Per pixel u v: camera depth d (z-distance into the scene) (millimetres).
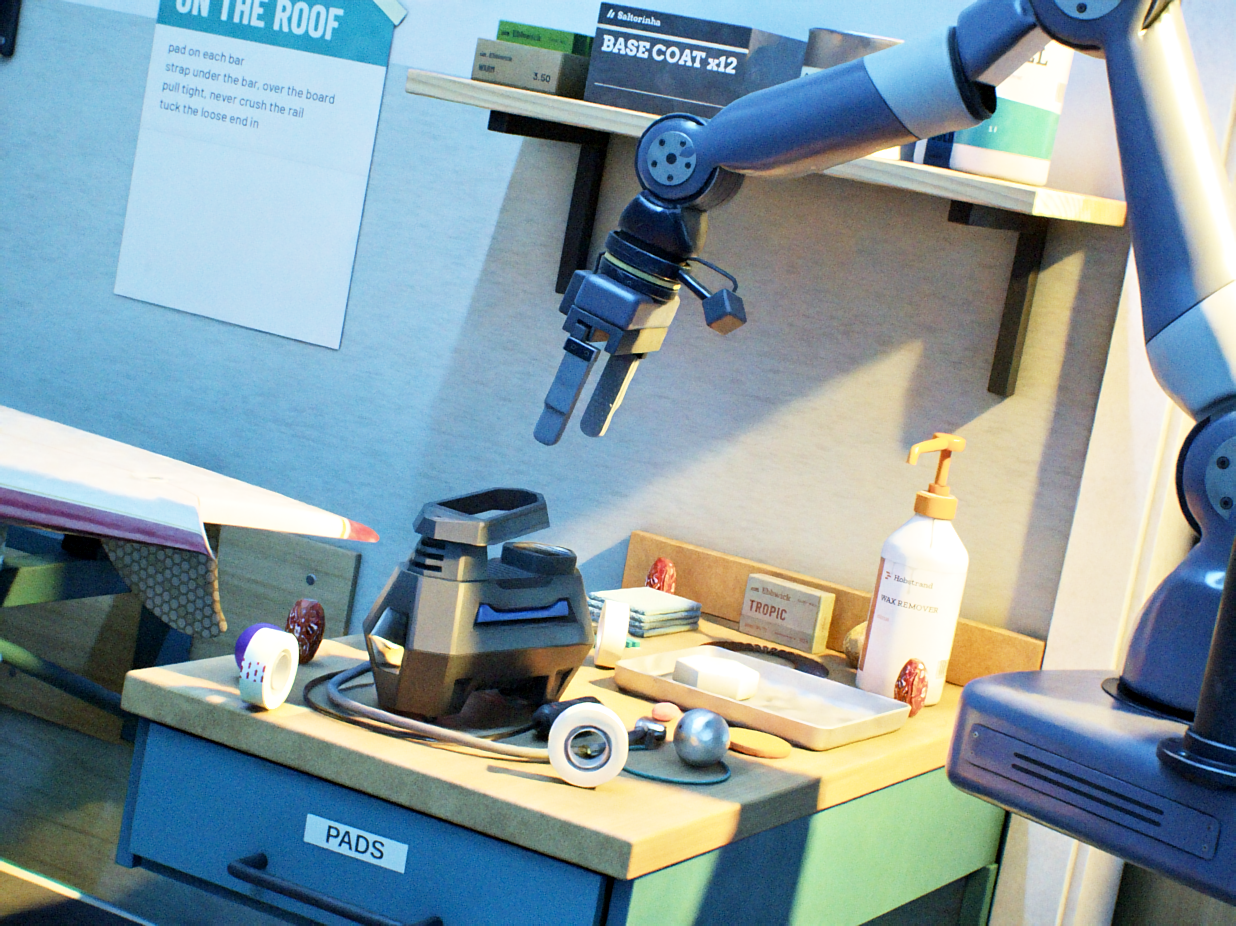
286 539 2823
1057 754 1789
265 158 2829
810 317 2541
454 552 1953
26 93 2980
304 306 2812
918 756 2206
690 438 2606
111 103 2925
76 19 2943
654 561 2611
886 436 2509
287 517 2331
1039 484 2440
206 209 2867
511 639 1988
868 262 2511
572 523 2672
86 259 2949
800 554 2556
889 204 2499
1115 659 2403
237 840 1927
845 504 2532
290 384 2827
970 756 1843
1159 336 1862
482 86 2424
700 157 2001
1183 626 1848
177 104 2880
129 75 2912
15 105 2988
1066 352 2423
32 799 3015
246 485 2399
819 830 2061
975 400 2466
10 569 2621
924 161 2424
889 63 1946
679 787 1920
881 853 2194
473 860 1834
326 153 2792
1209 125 1882
